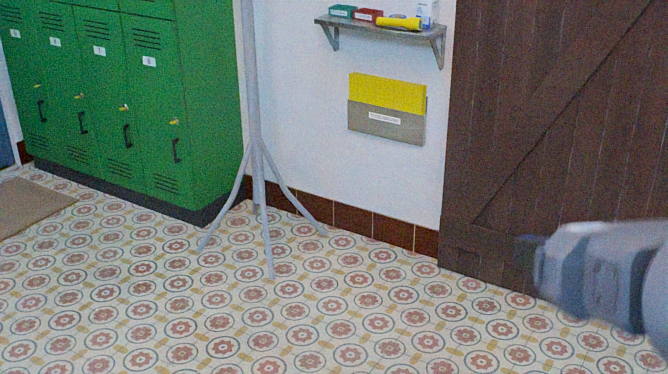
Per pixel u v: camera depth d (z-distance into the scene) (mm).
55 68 3159
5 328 2490
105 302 2629
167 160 2993
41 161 3607
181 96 2783
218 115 3008
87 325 2507
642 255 367
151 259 2889
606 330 2458
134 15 2735
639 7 1984
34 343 2418
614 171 2245
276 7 2795
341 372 2287
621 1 2004
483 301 2619
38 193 3399
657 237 394
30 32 3151
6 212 3236
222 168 3125
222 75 2964
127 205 3300
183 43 2713
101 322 2522
